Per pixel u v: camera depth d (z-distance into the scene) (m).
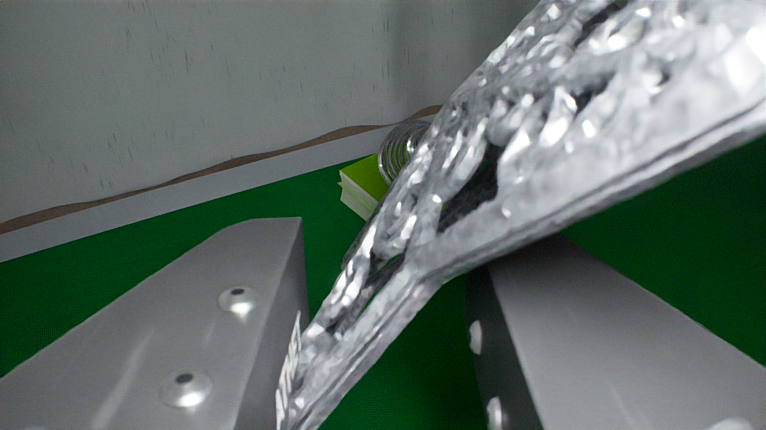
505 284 0.091
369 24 0.714
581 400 0.065
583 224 0.622
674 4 0.055
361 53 0.739
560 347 0.075
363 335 0.093
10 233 0.637
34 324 0.524
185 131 0.690
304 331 0.119
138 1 0.585
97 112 0.624
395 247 0.105
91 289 0.561
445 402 0.453
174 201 0.677
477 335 0.104
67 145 0.631
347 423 0.440
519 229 0.063
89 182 0.666
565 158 0.054
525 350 0.075
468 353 0.490
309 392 0.097
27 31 0.545
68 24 0.560
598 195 0.051
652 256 0.578
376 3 0.698
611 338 0.077
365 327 0.094
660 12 0.054
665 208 0.640
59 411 0.063
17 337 0.511
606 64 0.053
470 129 0.103
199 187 0.698
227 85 0.688
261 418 0.076
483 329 0.101
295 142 0.767
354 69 0.753
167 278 0.093
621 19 0.069
